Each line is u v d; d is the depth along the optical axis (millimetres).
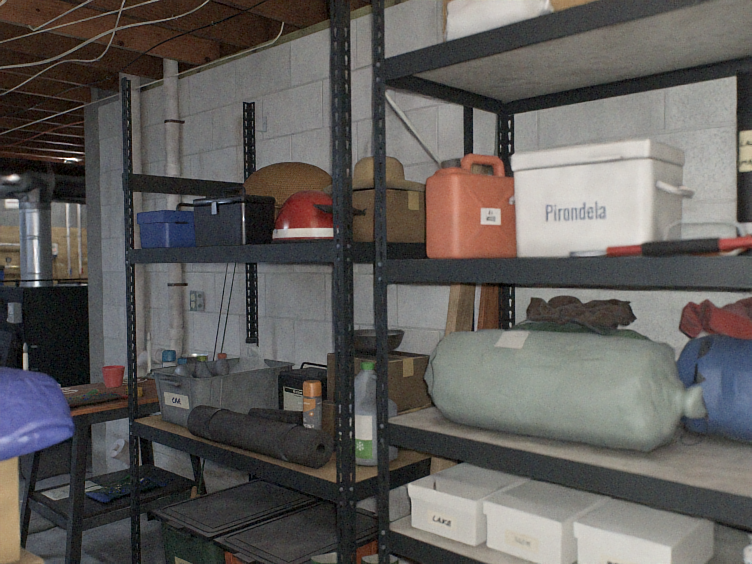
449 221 1698
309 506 2713
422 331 2595
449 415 1757
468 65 1792
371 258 1981
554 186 1595
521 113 2281
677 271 1294
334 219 1916
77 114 4723
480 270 1594
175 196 3644
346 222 1904
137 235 3888
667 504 1320
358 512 2636
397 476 2075
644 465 1408
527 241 1647
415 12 2572
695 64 1805
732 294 1860
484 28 1626
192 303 3563
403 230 2233
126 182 2730
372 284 2763
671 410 1456
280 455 2129
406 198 2241
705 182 1899
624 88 1967
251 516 2613
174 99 3631
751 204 1599
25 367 3242
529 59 1744
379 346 1814
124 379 3687
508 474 1900
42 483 4512
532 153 1630
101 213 4327
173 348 3663
